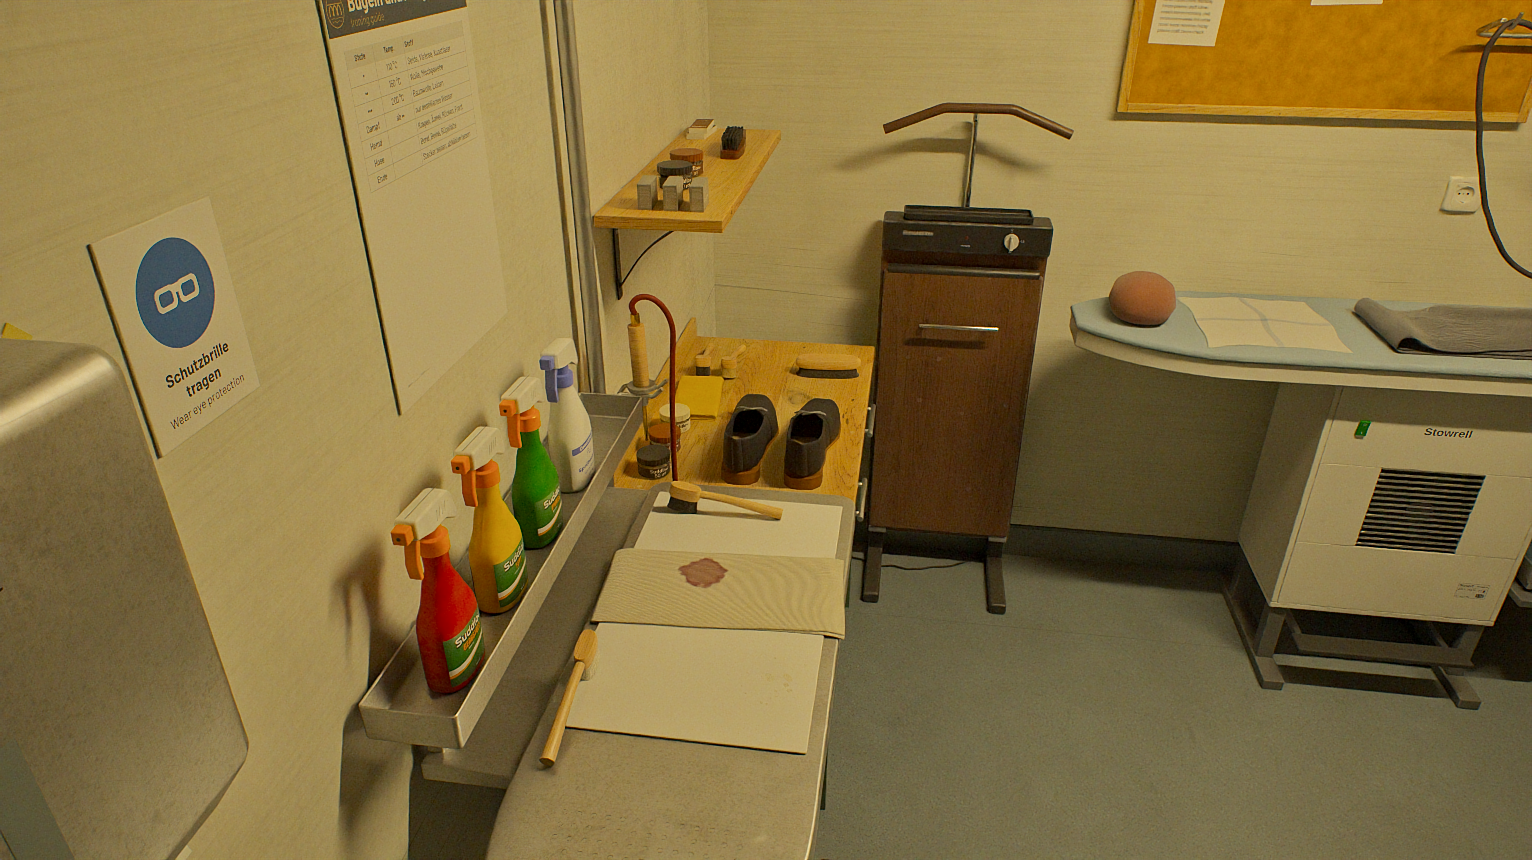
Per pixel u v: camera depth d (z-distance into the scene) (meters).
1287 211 2.437
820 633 1.296
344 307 0.939
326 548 0.938
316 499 0.915
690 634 1.296
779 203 2.619
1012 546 3.010
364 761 1.036
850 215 2.606
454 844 1.278
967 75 2.400
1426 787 2.234
